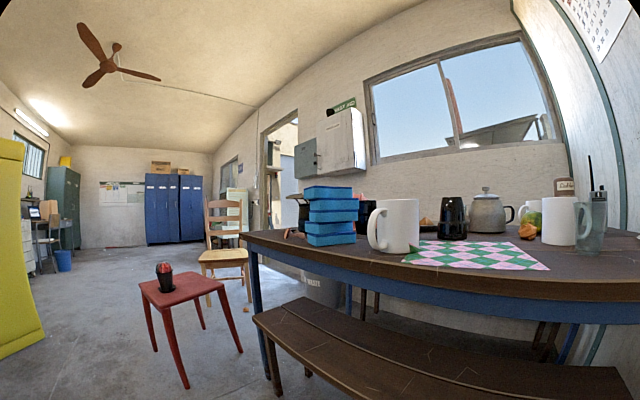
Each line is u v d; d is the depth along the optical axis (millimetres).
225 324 1130
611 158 191
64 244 1770
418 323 1089
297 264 465
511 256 208
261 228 2766
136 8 633
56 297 728
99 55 715
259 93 2394
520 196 708
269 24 1229
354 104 1491
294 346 446
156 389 463
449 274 203
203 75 1784
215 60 1581
